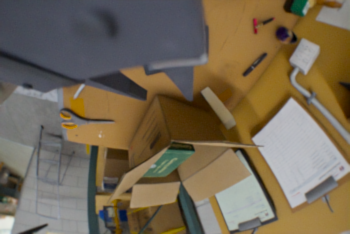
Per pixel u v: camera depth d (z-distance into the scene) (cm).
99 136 42.2
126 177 16.5
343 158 10.8
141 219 62.7
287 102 29.9
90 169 48.5
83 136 40.0
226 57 33.1
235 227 32.4
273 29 27.6
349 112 11.5
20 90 28.3
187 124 32.2
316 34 18.8
